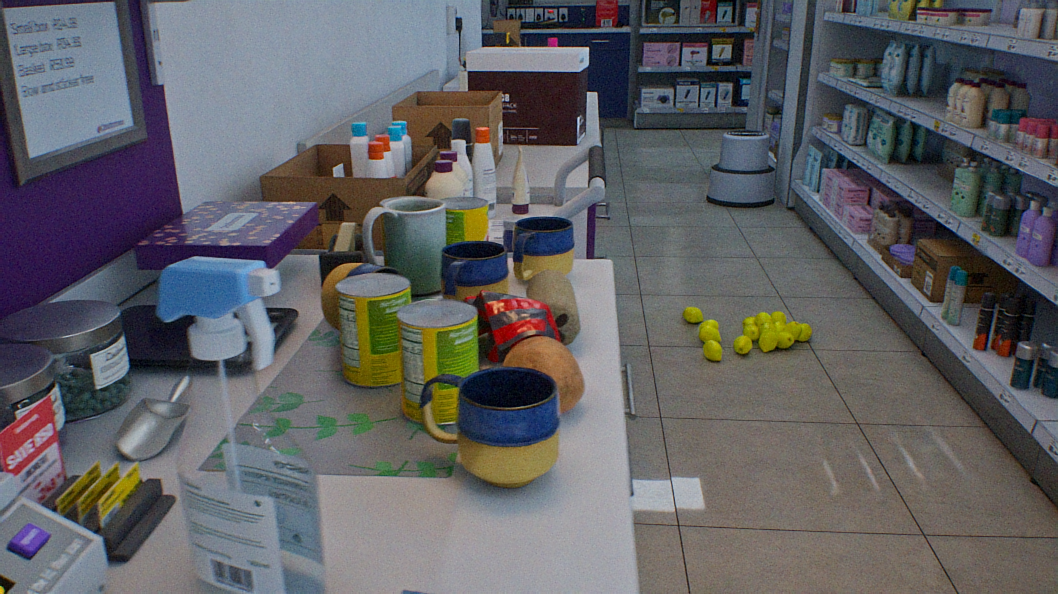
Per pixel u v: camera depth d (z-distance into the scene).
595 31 8.147
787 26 6.333
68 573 0.557
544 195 1.859
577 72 2.347
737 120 8.295
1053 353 2.447
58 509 0.645
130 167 1.216
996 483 2.419
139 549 0.660
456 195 1.494
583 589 0.610
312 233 1.530
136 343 0.995
